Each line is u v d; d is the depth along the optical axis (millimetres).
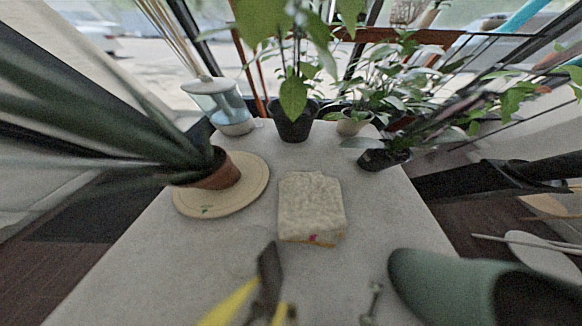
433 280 157
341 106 1357
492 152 1191
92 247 749
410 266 195
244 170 353
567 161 446
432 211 949
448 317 131
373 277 225
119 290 207
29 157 812
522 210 972
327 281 220
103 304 196
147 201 941
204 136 175
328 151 450
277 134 512
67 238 773
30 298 608
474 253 775
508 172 560
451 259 170
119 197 956
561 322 113
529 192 558
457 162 1312
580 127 823
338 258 243
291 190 284
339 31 576
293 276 224
